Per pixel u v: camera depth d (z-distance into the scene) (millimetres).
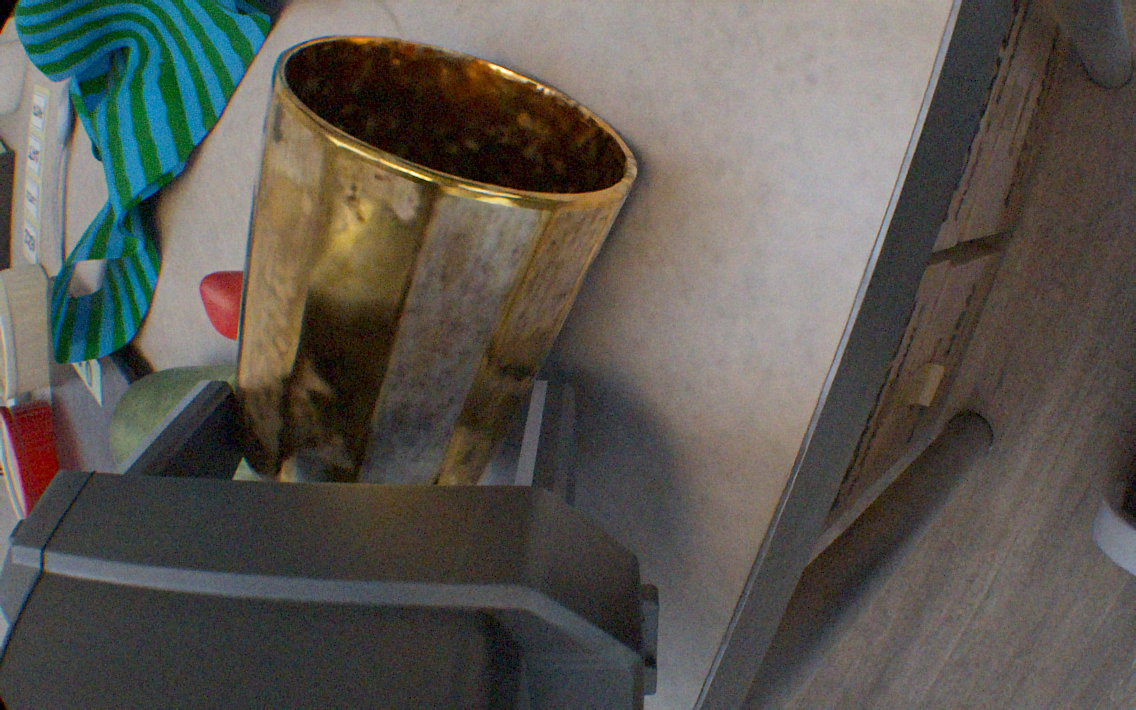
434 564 109
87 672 87
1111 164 880
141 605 100
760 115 160
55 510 111
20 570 102
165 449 151
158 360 341
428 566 109
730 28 160
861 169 151
